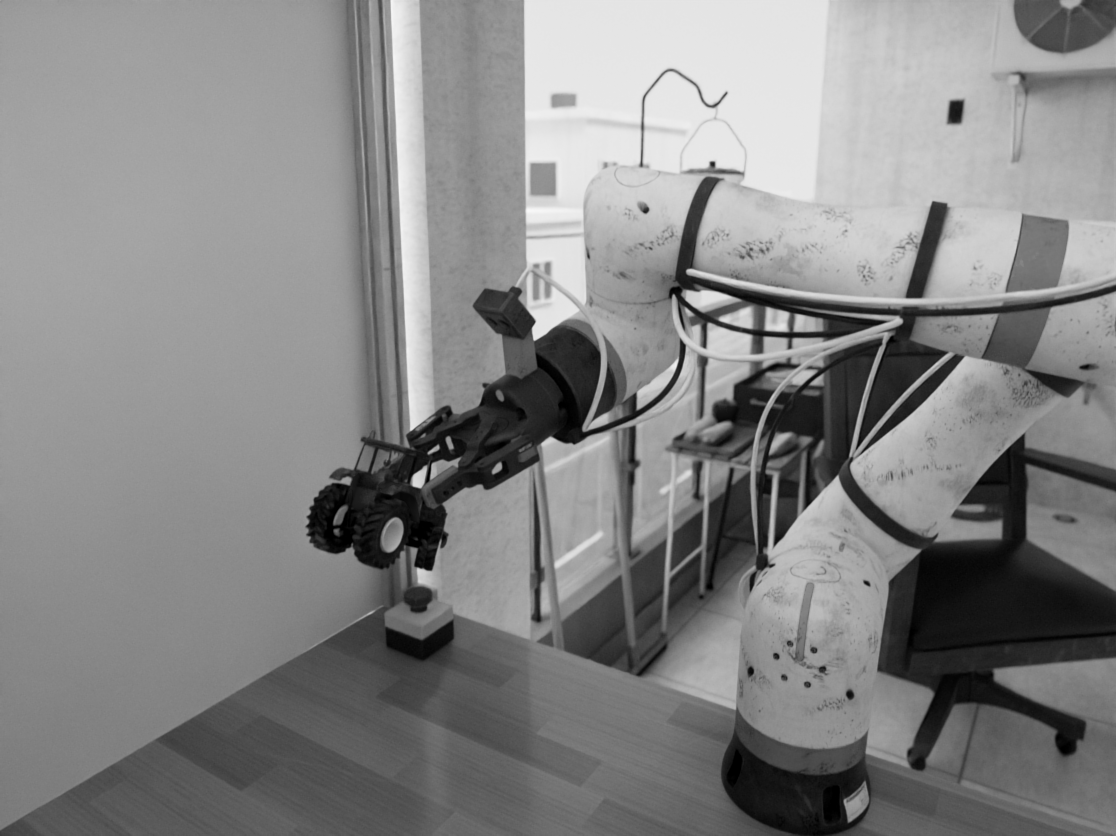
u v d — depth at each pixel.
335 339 1.101
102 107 0.798
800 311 0.707
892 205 3.646
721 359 0.669
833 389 2.180
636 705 1.020
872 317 0.683
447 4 1.111
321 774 0.898
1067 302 0.582
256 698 1.031
